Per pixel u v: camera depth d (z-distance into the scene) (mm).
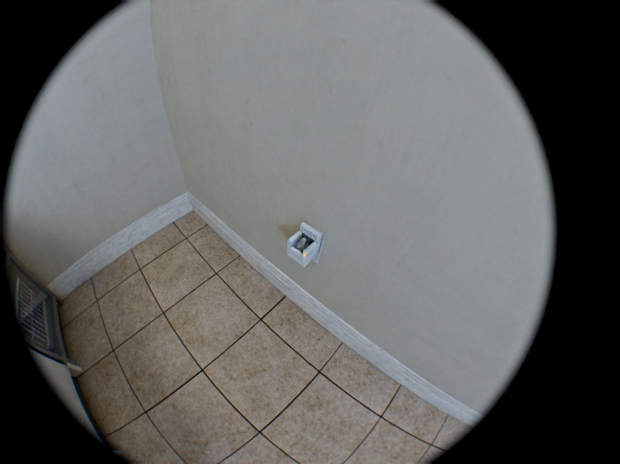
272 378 605
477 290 235
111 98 543
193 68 453
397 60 171
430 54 137
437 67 142
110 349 598
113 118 600
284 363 645
